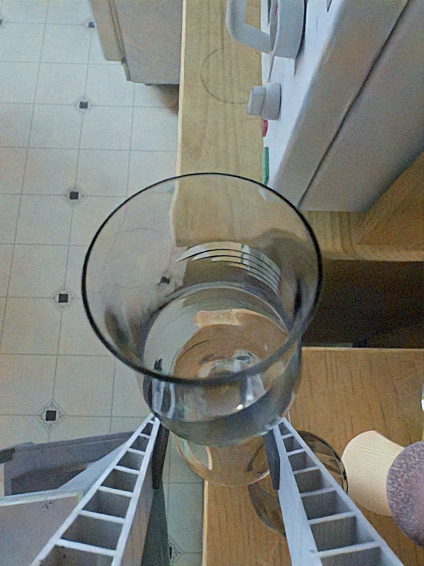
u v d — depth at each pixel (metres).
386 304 0.700
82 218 1.341
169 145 1.414
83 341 1.244
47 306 1.268
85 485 0.385
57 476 0.920
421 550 0.353
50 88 1.460
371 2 0.191
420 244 0.409
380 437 0.334
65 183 1.371
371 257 0.428
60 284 1.286
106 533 0.100
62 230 1.330
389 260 0.436
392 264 0.489
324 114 0.268
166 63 1.341
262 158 0.397
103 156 1.398
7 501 0.358
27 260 1.303
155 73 1.384
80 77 1.474
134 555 0.101
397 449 0.318
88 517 0.100
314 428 0.376
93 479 0.412
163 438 0.143
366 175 0.339
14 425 1.181
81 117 1.434
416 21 0.199
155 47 1.279
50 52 1.498
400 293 0.624
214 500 0.359
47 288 1.282
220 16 0.482
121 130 1.424
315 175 0.348
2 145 1.401
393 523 0.358
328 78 0.238
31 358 1.228
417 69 0.229
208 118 0.448
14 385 1.208
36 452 1.026
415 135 0.286
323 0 0.218
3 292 1.276
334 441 0.373
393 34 0.210
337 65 0.228
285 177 0.347
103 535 0.100
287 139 0.303
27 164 1.385
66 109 1.441
